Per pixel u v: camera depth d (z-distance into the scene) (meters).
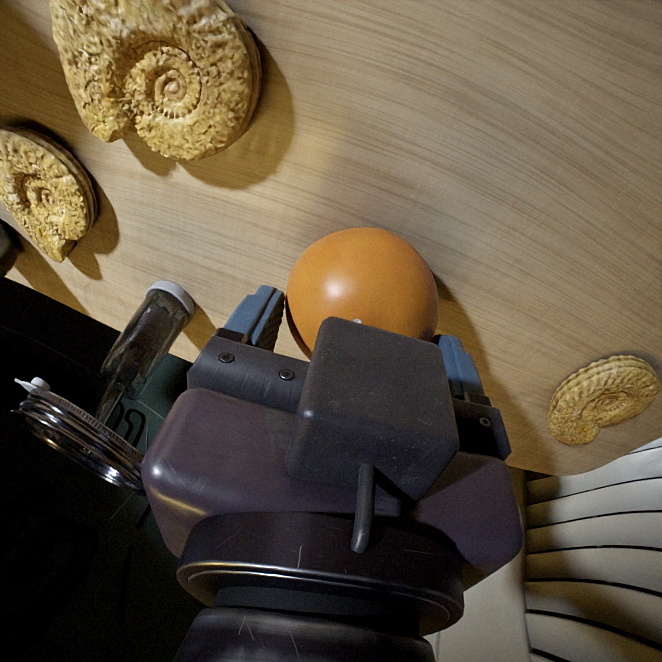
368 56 0.116
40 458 0.706
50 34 0.127
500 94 0.115
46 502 0.648
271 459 0.076
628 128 0.109
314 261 0.145
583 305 0.178
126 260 0.229
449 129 0.133
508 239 0.163
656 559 0.259
